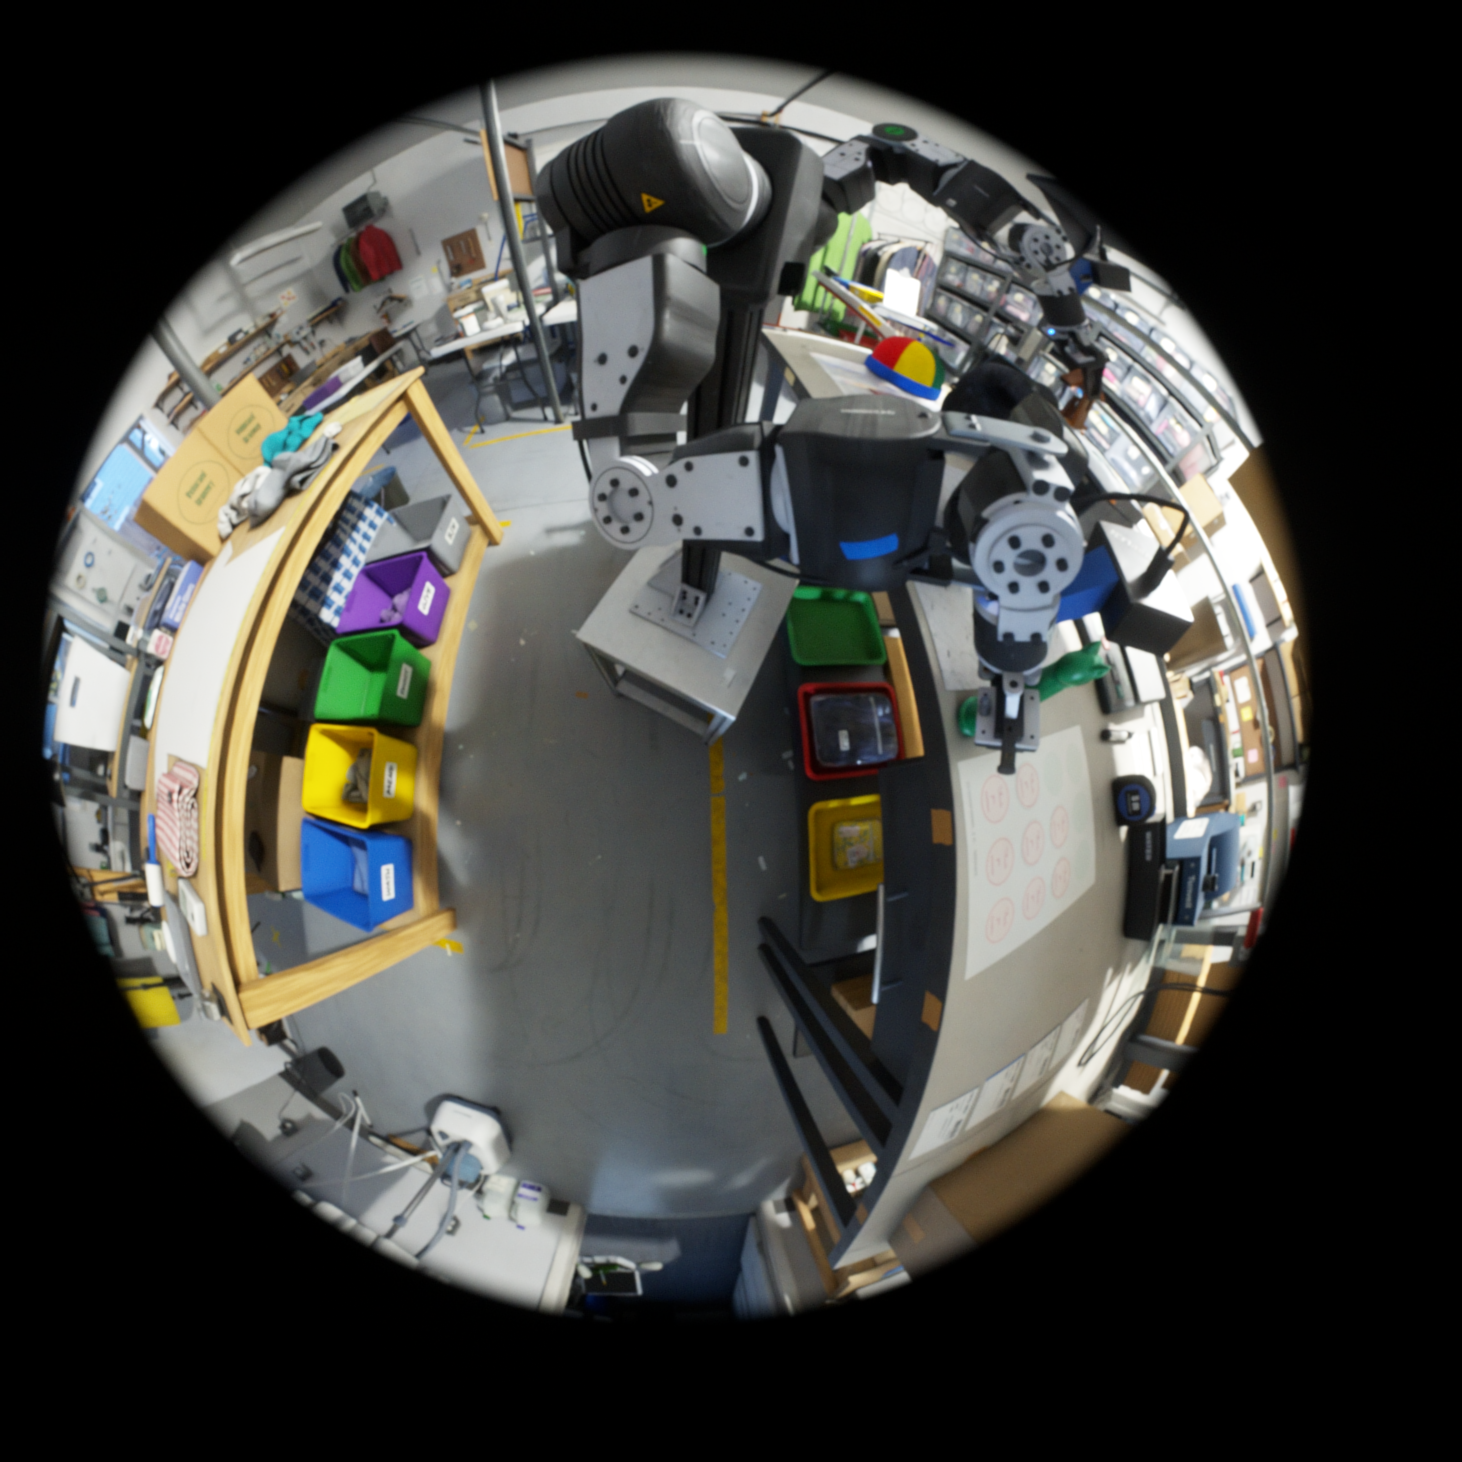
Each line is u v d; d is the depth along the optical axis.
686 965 0.895
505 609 1.283
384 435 0.595
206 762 0.210
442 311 1.870
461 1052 0.701
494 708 1.153
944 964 0.180
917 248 0.782
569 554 1.369
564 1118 0.624
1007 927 0.177
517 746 1.113
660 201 0.052
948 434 0.083
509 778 1.077
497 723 1.136
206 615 0.301
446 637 1.087
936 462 0.092
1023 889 0.188
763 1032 0.732
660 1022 0.819
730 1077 0.731
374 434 0.557
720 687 0.695
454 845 0.992
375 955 0.504
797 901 0.965
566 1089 0.688
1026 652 0.129
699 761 1.112
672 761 1.111
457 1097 0.584
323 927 0.799
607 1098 0.683
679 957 0.905
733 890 0.980
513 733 1.127
